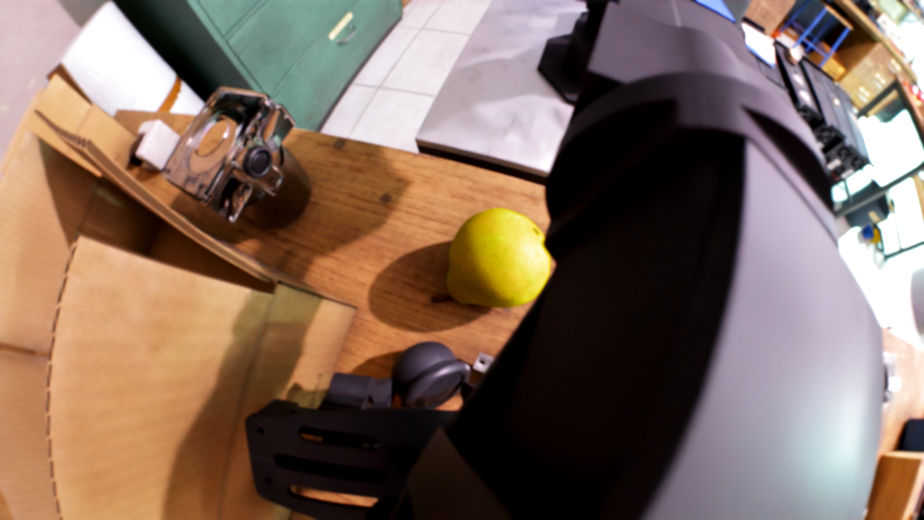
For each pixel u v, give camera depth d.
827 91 0.880
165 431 0.070
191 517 0.079
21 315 0.083
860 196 1.053
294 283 0.170
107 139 0.252
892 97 1.092
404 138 1.297
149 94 0.533
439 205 0.274
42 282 0.113
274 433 0.096
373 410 0.104
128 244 0.228
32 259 0.099
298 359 0.176
